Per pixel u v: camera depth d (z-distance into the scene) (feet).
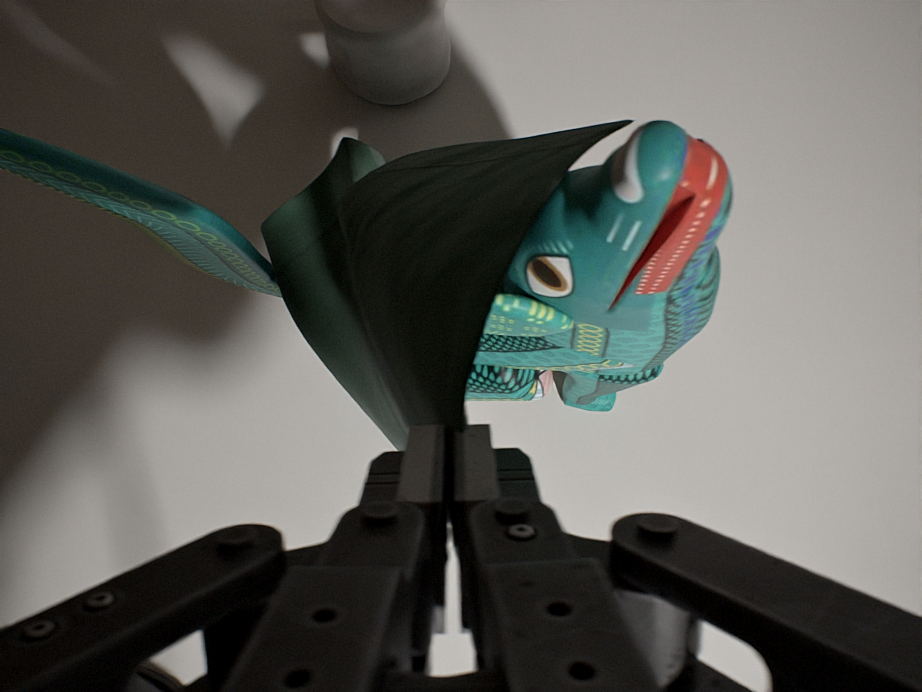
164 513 1.407
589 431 1.398
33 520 1.416
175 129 1.524
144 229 0.924
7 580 1.401
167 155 1.516
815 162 1.459
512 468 0.427
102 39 1.561
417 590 0.329
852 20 1.500
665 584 0.288
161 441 1.428
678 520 0.323
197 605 0.280
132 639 0.260
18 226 1.506
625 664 0.207
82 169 0.760
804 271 1.427
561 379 1.415
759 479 1.373
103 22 1.566
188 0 1.566
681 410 1.397
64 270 1.488
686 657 0.307
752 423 1.388
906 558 1.342
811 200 1.448
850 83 1.480
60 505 1.418
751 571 0.282
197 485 1.413
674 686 0.307
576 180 0.577
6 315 1.479
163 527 1.404
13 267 1.493
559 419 1.404
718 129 1.477
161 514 1.407
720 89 1.489
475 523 0.327
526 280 0.657
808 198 1.448
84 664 0.248
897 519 1.352
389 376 0.681
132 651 0.261
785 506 1.363
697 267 0.572
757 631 0.258
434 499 0.360
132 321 1.467
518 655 0.212
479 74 1.515
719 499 1.370
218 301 1.466
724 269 1.434
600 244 0.549
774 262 1.432
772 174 1.459
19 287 1.486
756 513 1.364
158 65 1.547
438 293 0.550
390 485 0.410
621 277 0.575
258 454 1.417
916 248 1.425
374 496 0.396
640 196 0.469
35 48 1.564
